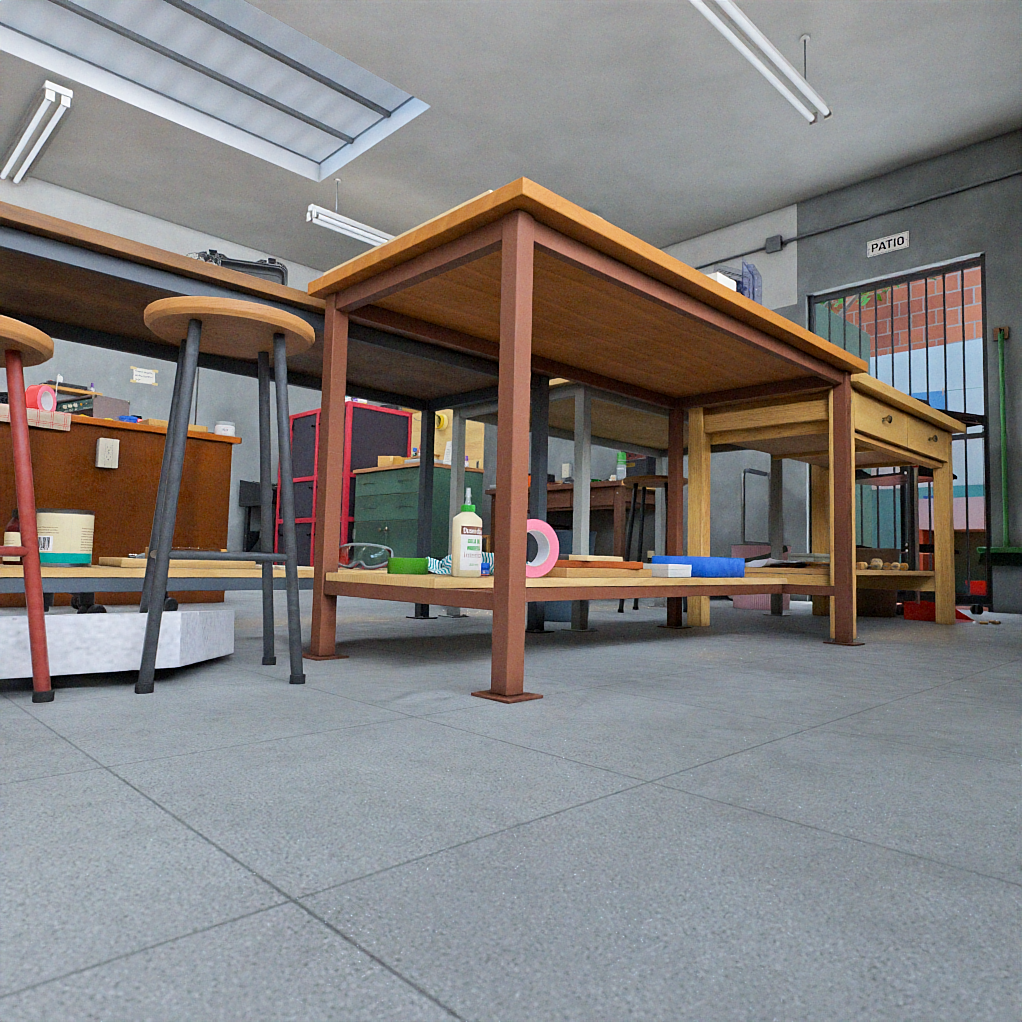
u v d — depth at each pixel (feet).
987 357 13.790
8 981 1.262
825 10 10.777
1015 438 13.260
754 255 17.181
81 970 1.300
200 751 2.747
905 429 9.008
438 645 6.256
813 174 15.288
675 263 4.951
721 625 9.025
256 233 18.750
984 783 2.579
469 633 7.322
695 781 2.520
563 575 5.503
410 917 1.520
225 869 1.729
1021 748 3.104
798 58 11.809
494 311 5.816
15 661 3.690
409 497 13.715
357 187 16.285
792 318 16.417
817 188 15.849
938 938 1.486
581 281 5.149
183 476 10.683
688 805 2.267
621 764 2.709
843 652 6.463
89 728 3.059
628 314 5.810
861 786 2.508
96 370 16.958
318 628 5.303
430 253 4.675
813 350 6.656
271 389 19.959
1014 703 4.161
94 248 4.786
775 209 16.827
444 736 3.069
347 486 15.130
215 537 10.979
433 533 13.537
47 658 3.596
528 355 4.107
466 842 1.929
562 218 4.209
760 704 3.947
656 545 12.637
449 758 2.734
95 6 11.679
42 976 1.279
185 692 3.893
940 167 14.456
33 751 2.693
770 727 3.391
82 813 2.073
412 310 5.839
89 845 1.850
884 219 15.147
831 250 15.892
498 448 4.075
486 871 1.753
